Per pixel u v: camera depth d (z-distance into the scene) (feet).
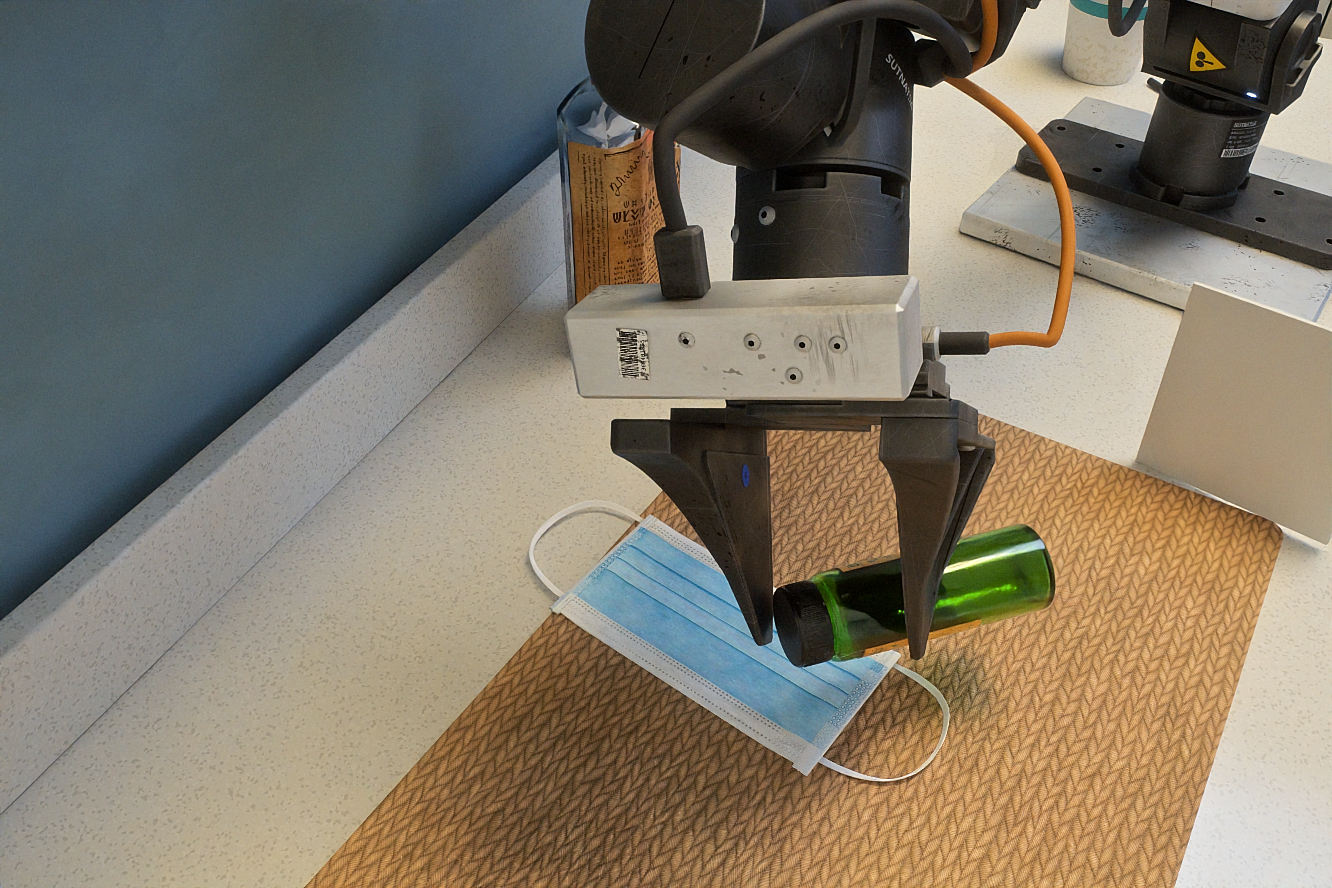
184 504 1.496
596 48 1.037
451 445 1.870
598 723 1.468
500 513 1.757
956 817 1.374
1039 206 2.345
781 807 1.382
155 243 1.451
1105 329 2.120
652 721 1.471
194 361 1.577
